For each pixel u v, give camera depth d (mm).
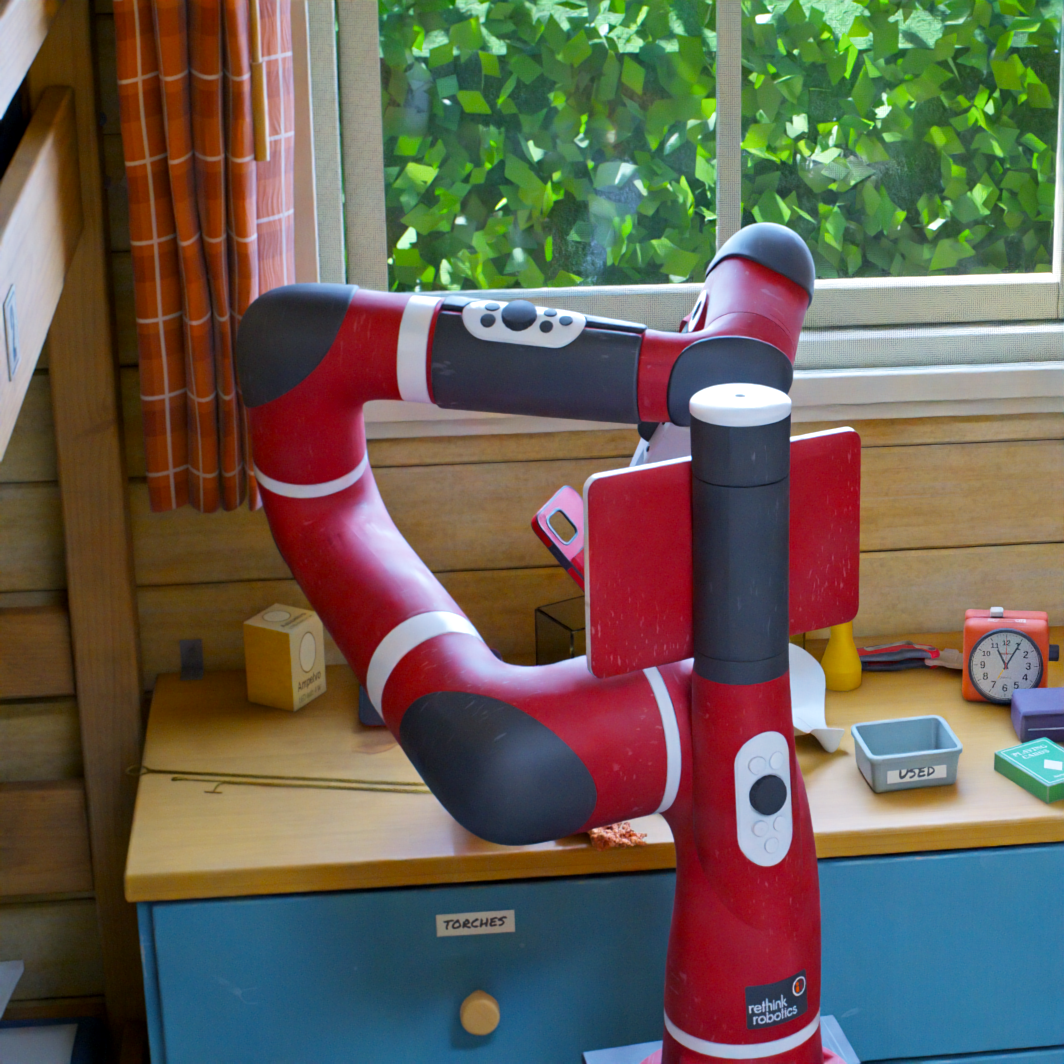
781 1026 2353
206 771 2777
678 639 2282
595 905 2679
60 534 2930
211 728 2870
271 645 2898
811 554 2332
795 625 2346
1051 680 3056
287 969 2633
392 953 2651
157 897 2582
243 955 2619
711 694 2278
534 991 2695
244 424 2751
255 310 2433
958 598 3172
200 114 2633
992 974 2795
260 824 2676
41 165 2433
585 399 2422
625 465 3038
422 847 2645
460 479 3004
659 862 2678
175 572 2970
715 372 2415
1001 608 2980
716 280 2512
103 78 2788
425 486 2998
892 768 2776
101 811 2957
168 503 2765
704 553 2243
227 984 2626
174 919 2593
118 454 2839
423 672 2305
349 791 2749
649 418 2445
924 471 3113
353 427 2491
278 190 2752
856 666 3013
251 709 2917
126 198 2832
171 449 2753
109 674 2910
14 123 2652
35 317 2357
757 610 2252
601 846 2639
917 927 2760
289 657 2893
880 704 2984
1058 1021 2829
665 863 2680
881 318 3082
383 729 2881
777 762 2300
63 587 2950
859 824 2722
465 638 2343
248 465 2757
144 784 2745
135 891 2576
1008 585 3179
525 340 2412
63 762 3013
